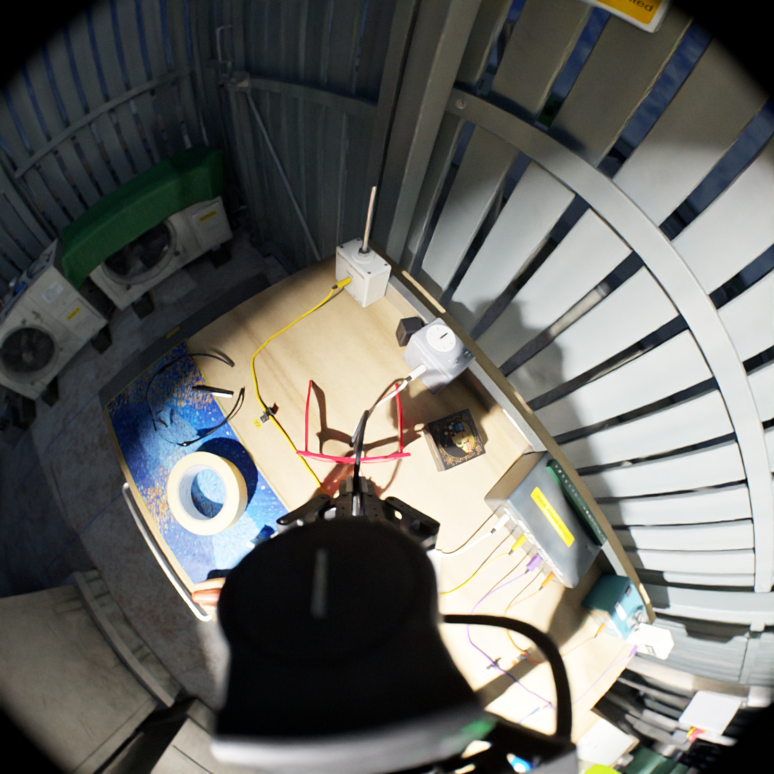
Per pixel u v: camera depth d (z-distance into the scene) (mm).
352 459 374
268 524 359
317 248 1010
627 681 291
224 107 794
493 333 637
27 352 687
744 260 114
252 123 698
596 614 335
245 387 416
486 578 375
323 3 164
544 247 1298
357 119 430
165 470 353
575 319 1417
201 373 410
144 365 1149
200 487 357
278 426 401
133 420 364
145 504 329
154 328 1224
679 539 382
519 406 476
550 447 461
